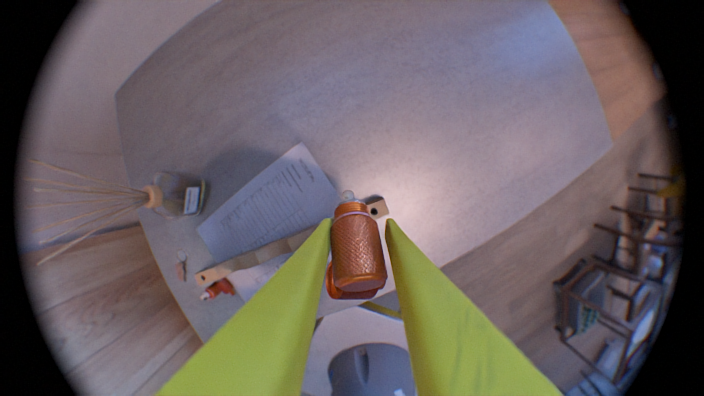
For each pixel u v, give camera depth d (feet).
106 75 0.800
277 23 0.914
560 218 3.565
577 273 3.281
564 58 0.854
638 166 3.287
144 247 1.556
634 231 3.464
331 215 0.984
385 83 0.930
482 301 3.765
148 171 1.003
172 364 1.213
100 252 1.053
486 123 0.927
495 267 3.699
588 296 3.258
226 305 1.049
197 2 0.829
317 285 0.201
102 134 1.196
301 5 0.900
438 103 0.929
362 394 1.058
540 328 3.799
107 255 1.113
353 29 0.908
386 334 1.457
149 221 1.029
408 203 0.972
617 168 3.364
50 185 0.761
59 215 0.810
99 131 1.139
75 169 1.037
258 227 1.000
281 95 0.949
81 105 0.795
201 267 1.035
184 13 0.846
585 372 3.957
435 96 0.927
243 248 1.012
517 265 3.682
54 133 0.723
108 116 1.104
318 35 0.916
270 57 0.933
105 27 0.533
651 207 3.347
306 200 0.982
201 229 1.013
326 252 0.270
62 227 0.817
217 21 0.915
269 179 0.980
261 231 1.001
